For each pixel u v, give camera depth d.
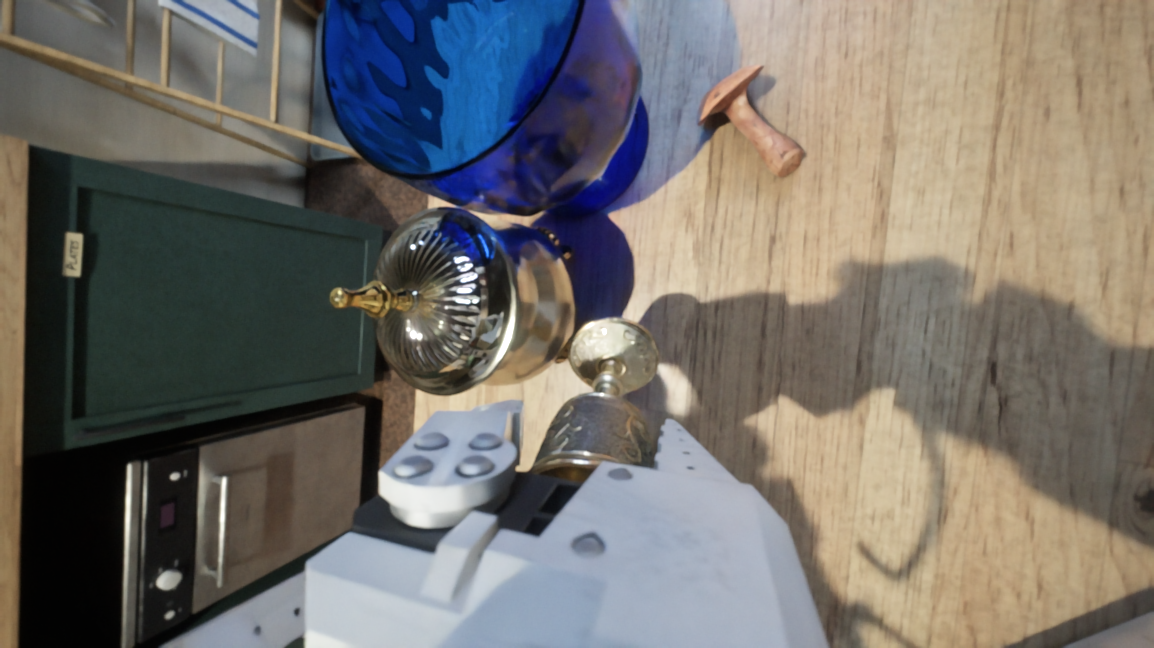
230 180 1.528
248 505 1.156
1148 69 0.154
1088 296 0.161
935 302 0.180
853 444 0.193
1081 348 0.162
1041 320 0.167
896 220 0.186
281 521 1.245
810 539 0.201
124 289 0.873
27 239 0.746
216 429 1.155
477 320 0.159
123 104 1.258
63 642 1.029
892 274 0.187
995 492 0.173
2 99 1.060
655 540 0.053
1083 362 0.162
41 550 1.140
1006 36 0.170
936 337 0.180
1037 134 0.167
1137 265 0.156
